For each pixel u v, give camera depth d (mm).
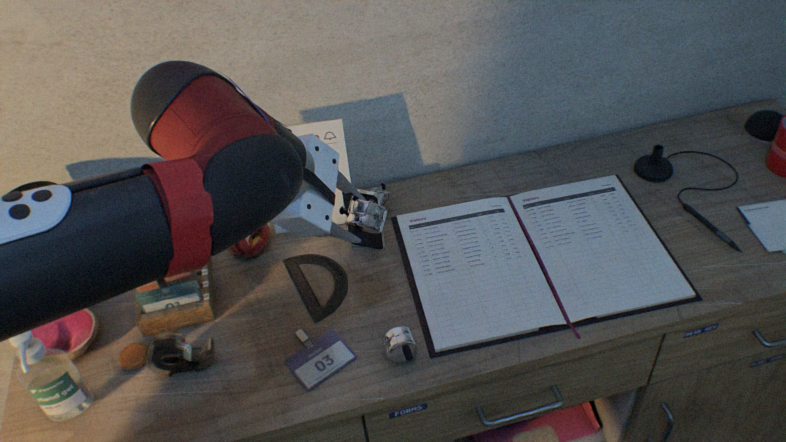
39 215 431
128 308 1128
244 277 1163
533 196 1253
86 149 1119
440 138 1300
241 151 516
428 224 1213
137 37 1019
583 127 1378
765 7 1296
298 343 1057
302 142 728
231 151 511
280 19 1059
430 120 1265
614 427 1340
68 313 459
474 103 1266
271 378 1013
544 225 1197
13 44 979
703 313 1053
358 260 1176
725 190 1247
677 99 1395
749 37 1336
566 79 1285
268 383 1007
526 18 1174
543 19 1184
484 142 1335
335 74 1149
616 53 1276
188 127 555
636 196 1250
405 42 1143
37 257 424
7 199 434
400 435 1069
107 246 448
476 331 1039
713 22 1287
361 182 1321
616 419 1321
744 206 1209
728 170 1286
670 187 1262
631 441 1315
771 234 1156
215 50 1065
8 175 1113
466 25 1152
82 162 1133
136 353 1044
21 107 1043
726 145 1339
